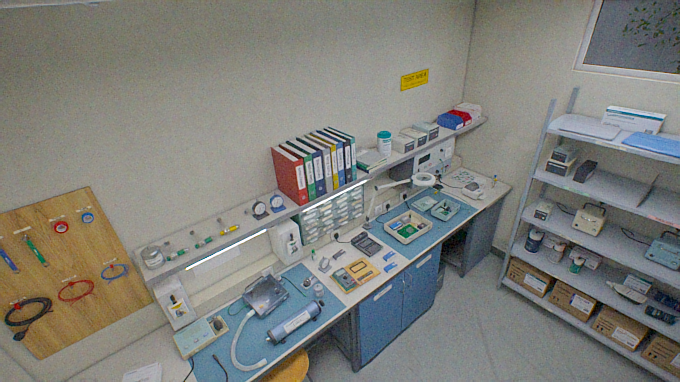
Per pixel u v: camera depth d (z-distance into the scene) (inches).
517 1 98.58
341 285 85.32
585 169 91.15
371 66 89.79
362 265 91.51
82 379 68.90
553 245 113.67
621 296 96.16
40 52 47.84
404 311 103.69
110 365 71.20
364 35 84.20
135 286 70.21
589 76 91.84
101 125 55.92
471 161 132.92
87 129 54.90
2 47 45.28
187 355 70.75
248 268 87.77
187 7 57.29
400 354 106.02
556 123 92.16
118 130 57.78
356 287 85.04
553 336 108.43
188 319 73.65
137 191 63.68
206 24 60.19
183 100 62.67
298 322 74.30
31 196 53.57
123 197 62.49
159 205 67.45
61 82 50.56
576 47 91.63
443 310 119.20
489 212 123.50
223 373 68.28
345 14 78.21
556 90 99.52
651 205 82.15
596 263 103.89
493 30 107.08
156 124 61.28
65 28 48.54
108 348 72.39
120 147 58.98
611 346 99.30
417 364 102.97
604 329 100.96
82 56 50.95
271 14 67.04
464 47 113.76
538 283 113.33
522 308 118.13
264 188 82.64
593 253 106.89
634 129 84.30
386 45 90.34
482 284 128.30
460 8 104.37
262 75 70.84
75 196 56.94
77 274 61.96
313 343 104.19
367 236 101.11
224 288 82.29
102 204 60.66
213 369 69.12
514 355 103.73
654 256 85.95
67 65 50.25
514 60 105.57
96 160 57.41
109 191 60.58
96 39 51.23
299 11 70.61
